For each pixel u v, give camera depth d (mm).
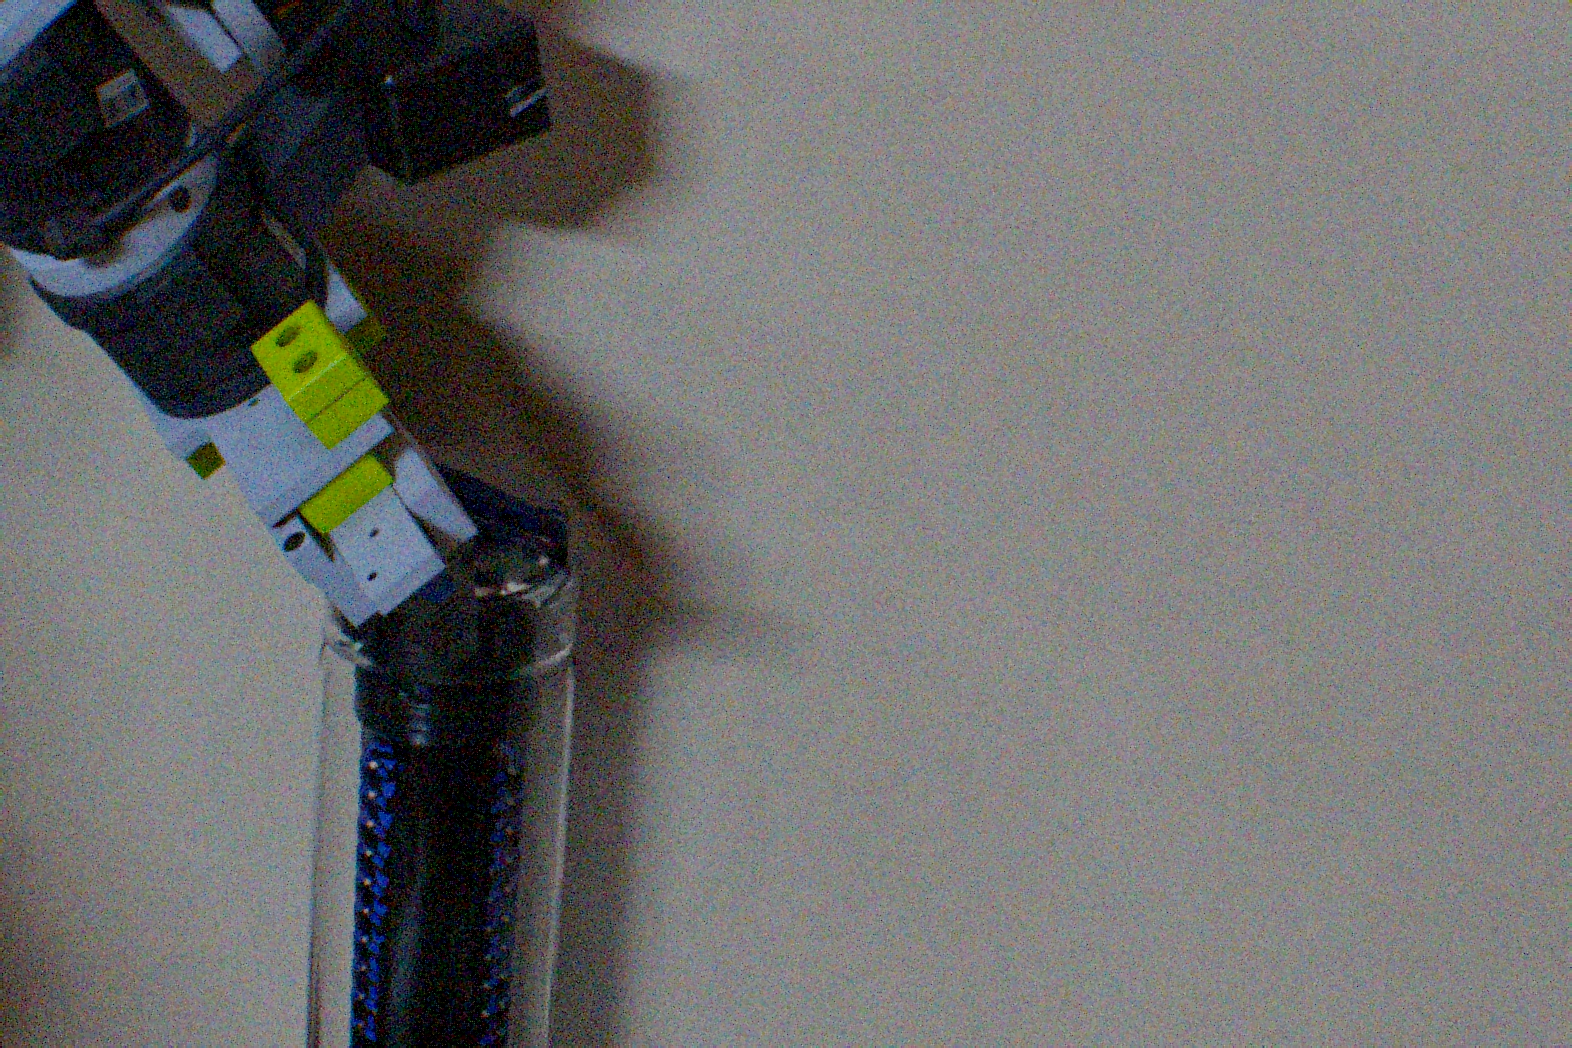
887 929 1228
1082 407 1157
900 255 1158
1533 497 1129
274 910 1286
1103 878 1202
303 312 1046
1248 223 1127
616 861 1246
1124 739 1186
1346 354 1131
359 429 1038
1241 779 1180
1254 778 1179
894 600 1193
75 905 1306
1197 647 1171
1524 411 1122
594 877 1250
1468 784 1161
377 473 1048
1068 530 1170
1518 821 1161
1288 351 1135
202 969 1301
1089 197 1137
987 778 1203
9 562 1272
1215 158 1123
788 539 1196
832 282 1166
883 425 1176
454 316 1203
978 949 1221
